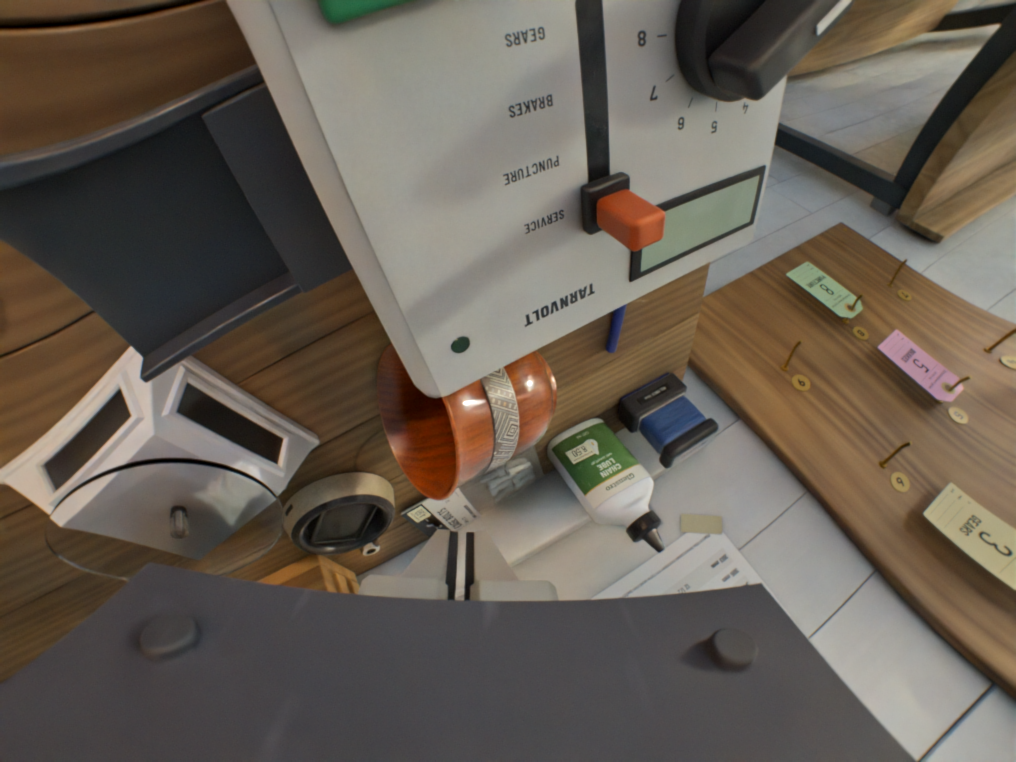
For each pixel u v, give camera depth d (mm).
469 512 381
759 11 75
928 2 1110
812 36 72
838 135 840
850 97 996
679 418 369
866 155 769
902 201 584
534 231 107
